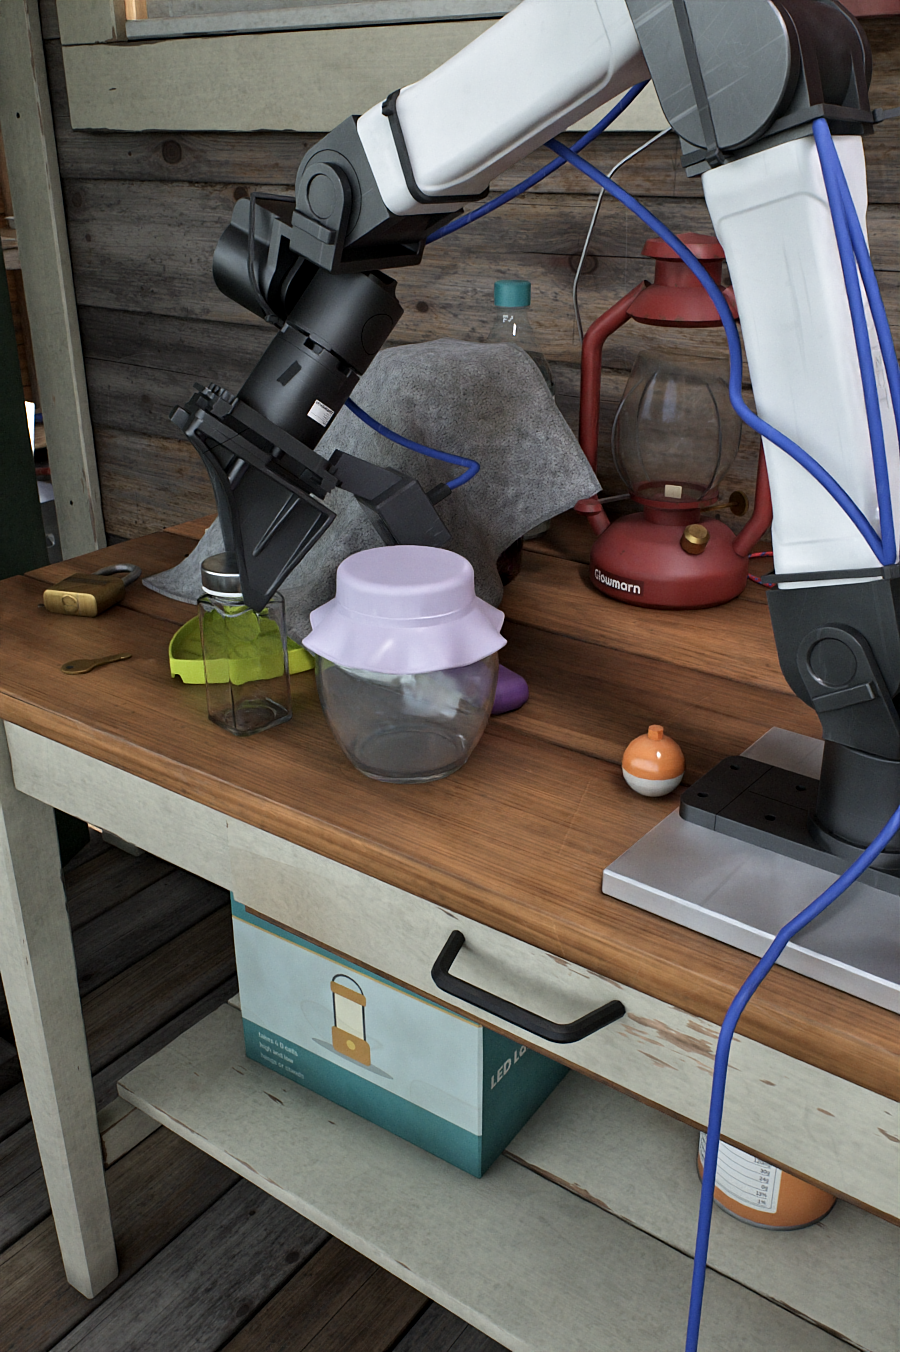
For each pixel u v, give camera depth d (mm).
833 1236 1071
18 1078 1522
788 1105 613
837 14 537
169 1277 1268
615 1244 1063
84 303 1652
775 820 637
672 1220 1086
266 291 738
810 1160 616
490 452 955
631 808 698
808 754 727
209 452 689
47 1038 1102
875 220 1028
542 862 645
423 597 671
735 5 494
